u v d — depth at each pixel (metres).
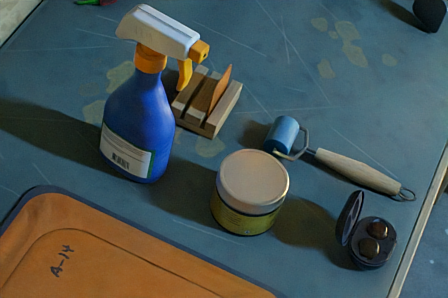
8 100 1.192
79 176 1.142
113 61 1.262
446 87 1.342
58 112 1.194
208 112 1.197
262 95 1.272
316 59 1.330
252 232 1.124
